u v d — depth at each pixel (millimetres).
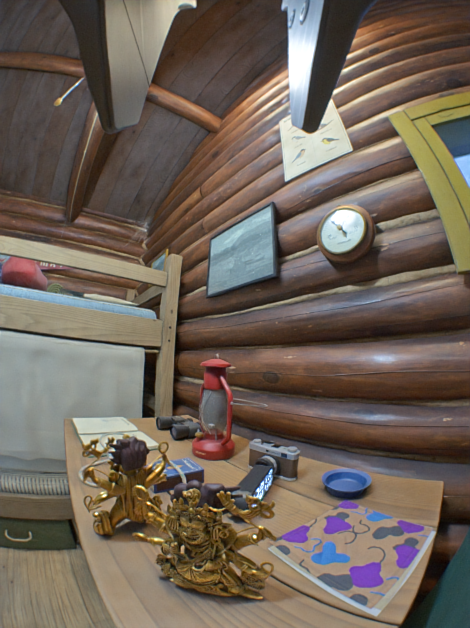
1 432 922
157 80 1011
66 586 347
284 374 709
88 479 353
